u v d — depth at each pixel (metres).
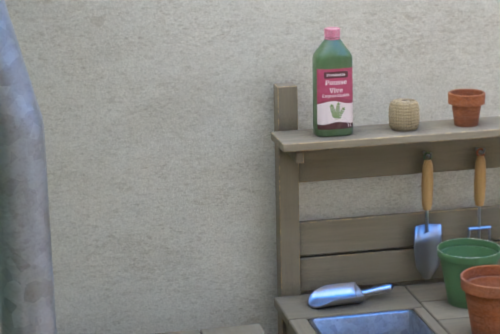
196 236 3.536
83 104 3.397
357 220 3.541
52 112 3.387
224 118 3.475
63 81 3.374
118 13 3.360
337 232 3.538
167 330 3.583
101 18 3.355
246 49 3.443
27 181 1.545
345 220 3.535
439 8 3.515
